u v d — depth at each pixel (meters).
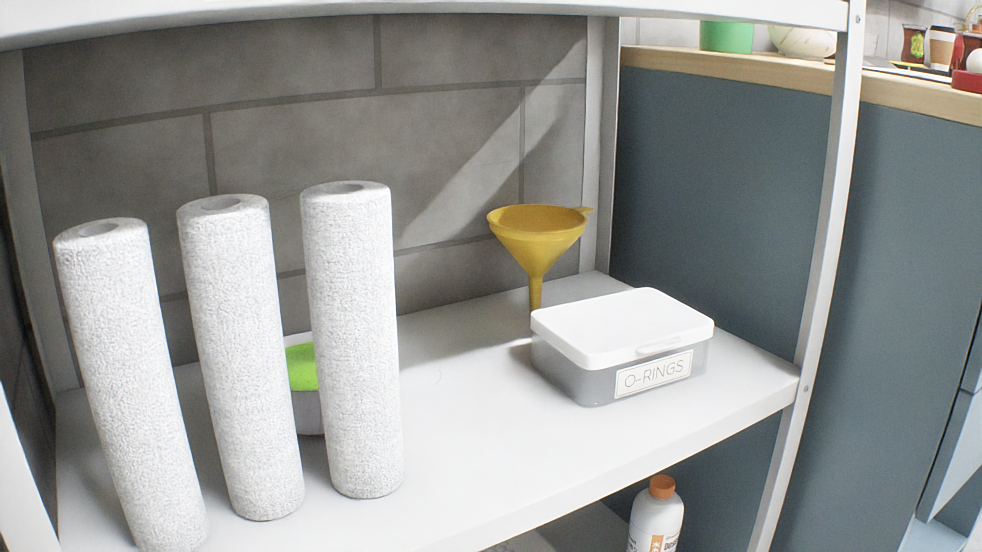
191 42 0.644
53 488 0.574
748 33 0.842
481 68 0.832
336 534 0.492
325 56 0.726
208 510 0.508
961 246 0.567
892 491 0.672
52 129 0.593
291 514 0.511
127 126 0.636
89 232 0.398
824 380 0.742
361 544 0.483
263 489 0.489
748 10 0.493
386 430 0.518
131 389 0.400
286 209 0.758
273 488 0.492
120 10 0.279
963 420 0.588
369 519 0.510
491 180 0.891
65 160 0.610
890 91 0.603
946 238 0.581
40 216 0.610
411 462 0.581
